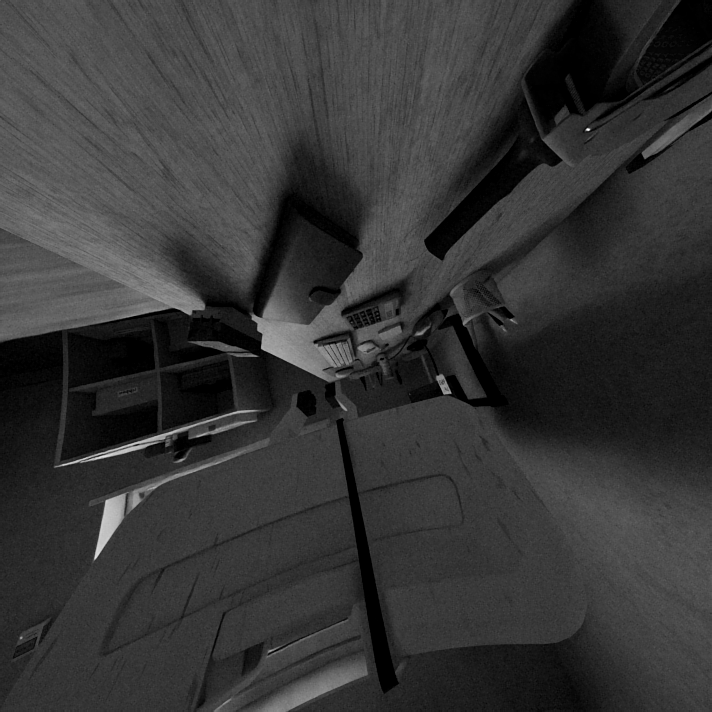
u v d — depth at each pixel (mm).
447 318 680
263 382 1467
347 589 75
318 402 1468
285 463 114
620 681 801
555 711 1107
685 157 326
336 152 202
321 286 312
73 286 353
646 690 718
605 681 875
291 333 480
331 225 252
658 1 164
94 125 174
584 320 438
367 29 163
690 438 387
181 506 117
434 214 289
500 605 64
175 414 1255
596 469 529
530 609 63
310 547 90
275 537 96
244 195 213
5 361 1568
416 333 628
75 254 245
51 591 1415
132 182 199
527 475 755
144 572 104
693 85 211
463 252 383
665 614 558
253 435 1469
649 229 354
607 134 215
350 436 113
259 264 281
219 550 101
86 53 154
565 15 196
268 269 276
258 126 181
